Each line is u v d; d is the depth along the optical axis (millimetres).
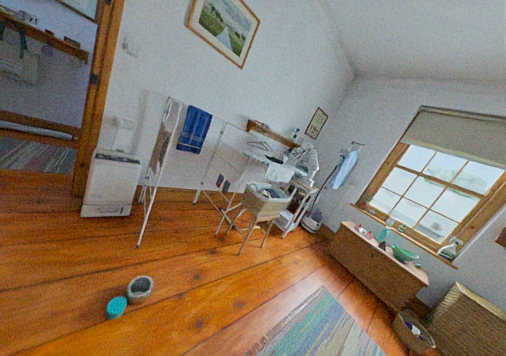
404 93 2253
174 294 994
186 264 1205
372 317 1531
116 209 1266
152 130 1405
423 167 2136
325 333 1181
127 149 1364
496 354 1290
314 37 1922
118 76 1136
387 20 1583
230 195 2305
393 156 2310
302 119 2479
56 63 1754
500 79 1631
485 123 1770
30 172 1344
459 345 1416
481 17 1237
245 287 1243
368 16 1631
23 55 1565
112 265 992
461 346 1407
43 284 791
